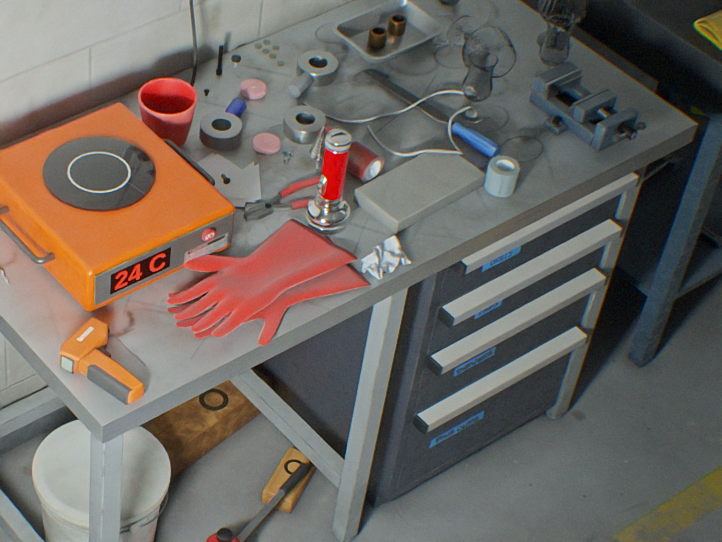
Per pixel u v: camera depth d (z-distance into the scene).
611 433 3.799
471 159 3.102
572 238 3.321
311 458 3.508
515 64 3.307
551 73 3.188
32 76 3.022
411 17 3.389
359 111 3.188
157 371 2.707
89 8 3.001
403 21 3.335
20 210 2.820
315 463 3.503
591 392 3.884
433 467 3.602
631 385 3.904
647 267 3.859
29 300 2.808
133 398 2.642
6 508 3.353
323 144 3.016
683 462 3.748
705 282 4.152
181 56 3.230
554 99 3.185
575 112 3.131
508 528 3.602
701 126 4.578
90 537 2.977
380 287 2.869
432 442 3.520
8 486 3.632
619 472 3.721
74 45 3.037
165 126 3.028
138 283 2.791
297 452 3.670
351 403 3.518
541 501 3.656
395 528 3.591
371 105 3.202
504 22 3.403
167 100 3.104
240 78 3.245
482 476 3.699
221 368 2.727
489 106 3.213
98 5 3.010
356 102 3.206
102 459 2.785
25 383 3.586
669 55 3.431
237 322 2.748
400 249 2.927
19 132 3.092
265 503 3.620
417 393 3.343
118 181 2.847
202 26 3.212
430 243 2.940
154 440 3.390
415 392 3.331
